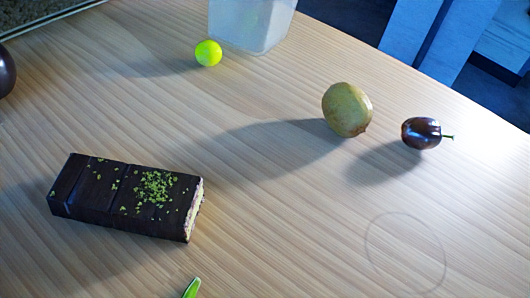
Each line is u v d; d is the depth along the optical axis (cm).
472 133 38.8
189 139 30.5
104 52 37.7
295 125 34.1
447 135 34.6
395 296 23.3
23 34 38.2
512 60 230.2
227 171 28.8
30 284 19.7
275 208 27.0
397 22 189.3
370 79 42.6
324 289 23.0
